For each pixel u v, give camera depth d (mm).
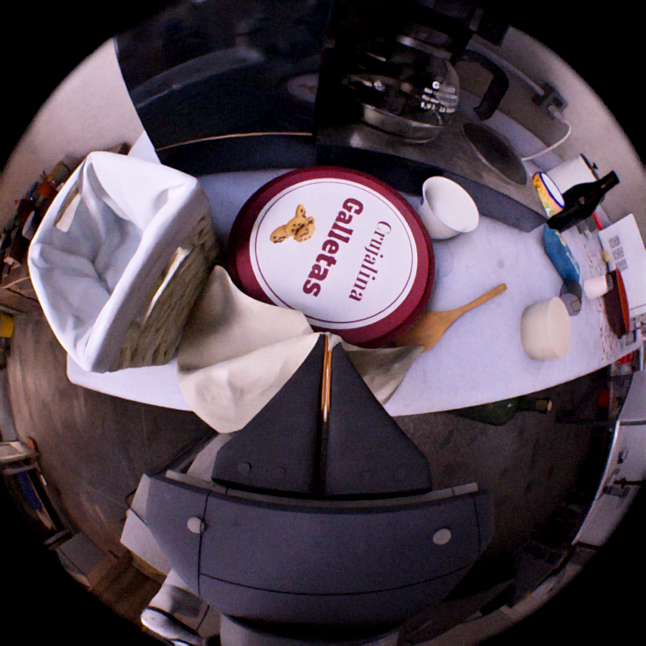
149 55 54
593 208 215
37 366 862
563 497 1196
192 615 113
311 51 111
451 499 57
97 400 960
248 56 108
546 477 1206
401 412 273
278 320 162
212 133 209
